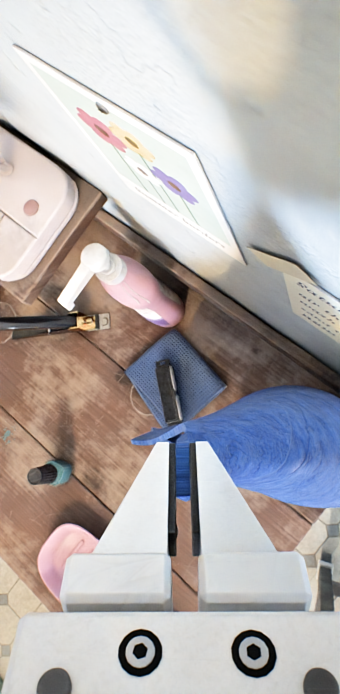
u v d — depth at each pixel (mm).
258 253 272
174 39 126
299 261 239
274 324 554
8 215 502
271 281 334
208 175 212
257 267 323
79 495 676
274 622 100
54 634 99
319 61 96
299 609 112
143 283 545
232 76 123
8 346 742
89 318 700
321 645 96
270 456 223
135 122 205
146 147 230
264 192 184
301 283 269
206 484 143
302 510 596
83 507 672
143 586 113
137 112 199
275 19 93
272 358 632
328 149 124
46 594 668
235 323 652
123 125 222
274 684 91
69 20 160
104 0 132
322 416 326
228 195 219
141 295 548
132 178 322
